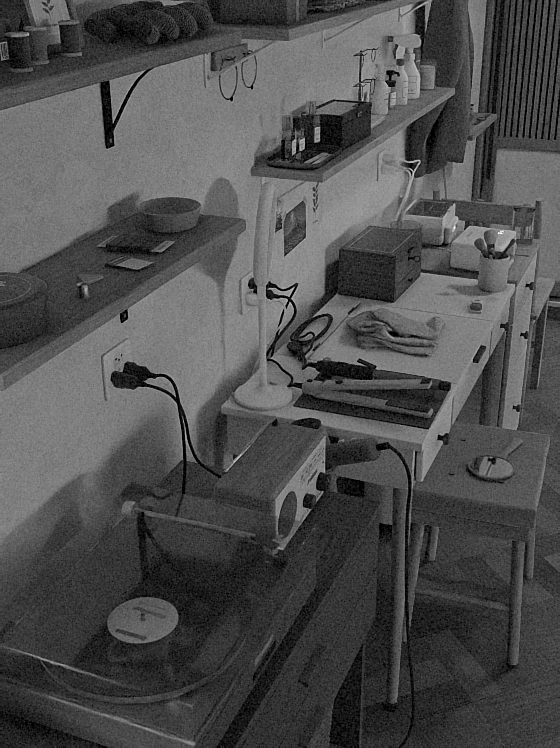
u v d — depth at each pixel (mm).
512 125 4308
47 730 1327
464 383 2324
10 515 1533
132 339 1798
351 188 2833
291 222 2436
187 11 1445
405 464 1869
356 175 2856
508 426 3193
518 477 2402
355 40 2662
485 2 4069
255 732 1369
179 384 2006
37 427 1562
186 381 2034
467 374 2342
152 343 1872
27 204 1447
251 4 1800
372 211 3061
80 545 1744
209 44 1466
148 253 1517
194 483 1896
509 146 4339
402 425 2040
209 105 1932
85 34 1513
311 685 1595
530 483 2377
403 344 2390
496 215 3283
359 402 2103
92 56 1280
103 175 1623
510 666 2462
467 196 4358
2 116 1364
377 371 2183
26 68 1160
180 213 1595
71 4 1333
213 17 1889
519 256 3023
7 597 1561
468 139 3467
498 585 2757
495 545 2930
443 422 2160
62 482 1656
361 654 1978
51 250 1521
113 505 1832
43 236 1496
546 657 2491
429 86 3049
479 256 2861
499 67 4222
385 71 2955
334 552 1689
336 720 2079
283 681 1451
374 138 2418
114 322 1730
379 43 2858
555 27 4074
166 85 1766
